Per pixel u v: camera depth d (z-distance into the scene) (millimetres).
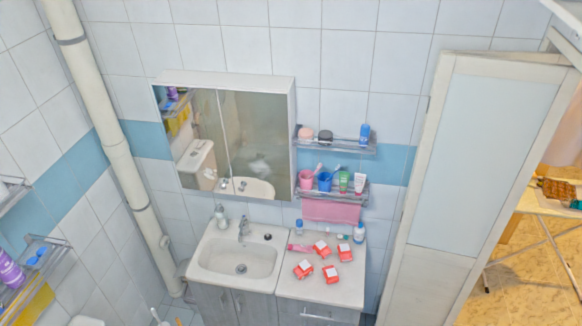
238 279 1815
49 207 1547
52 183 1551
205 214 2165
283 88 1392
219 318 2089
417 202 1544
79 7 1470
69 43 1429
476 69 1127
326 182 1674
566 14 670
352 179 1757
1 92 1281
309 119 1590
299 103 1549
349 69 1406
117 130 1742
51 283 1593
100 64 1630
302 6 1292
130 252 2182
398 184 1719
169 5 1391
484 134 1260
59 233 1615
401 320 2141
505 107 1179
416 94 1415
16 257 1405
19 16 1319
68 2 1369
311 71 1444
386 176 1703
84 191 1749
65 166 1615
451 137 1307
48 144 1511
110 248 1988
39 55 1423
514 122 1200
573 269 2703
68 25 1396
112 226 1988
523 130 1207
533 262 2768
